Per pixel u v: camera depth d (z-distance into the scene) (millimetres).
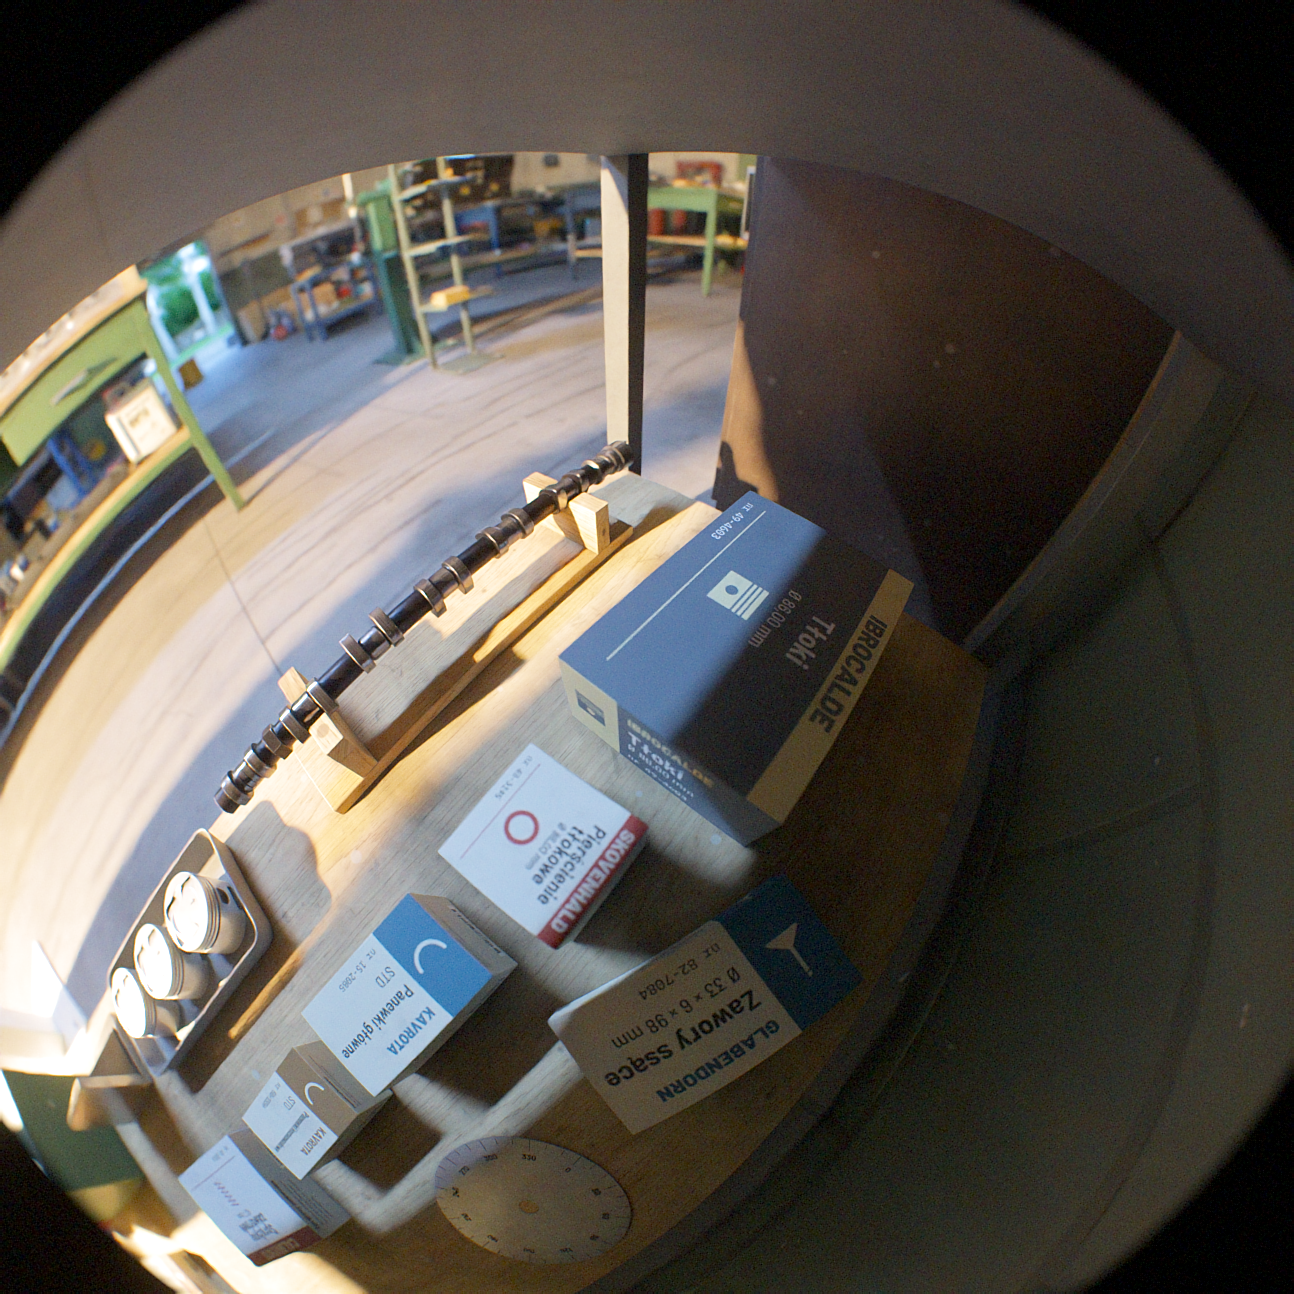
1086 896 173
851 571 398
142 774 561
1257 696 73
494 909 335
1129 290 91
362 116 54
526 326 1838
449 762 406
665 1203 179
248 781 294
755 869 357
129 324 353
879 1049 266
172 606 822
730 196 1730
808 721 314
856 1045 300
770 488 719
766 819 285
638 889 349
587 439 1110
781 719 315
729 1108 238
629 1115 210
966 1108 130
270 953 282
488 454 1080
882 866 351
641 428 619
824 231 333
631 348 486
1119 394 228
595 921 333
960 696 448
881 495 588
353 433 1234
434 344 1737
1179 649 167
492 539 433
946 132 51
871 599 380
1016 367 313
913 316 358
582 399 1260
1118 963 109
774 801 282
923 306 339
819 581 389
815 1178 170
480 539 436
